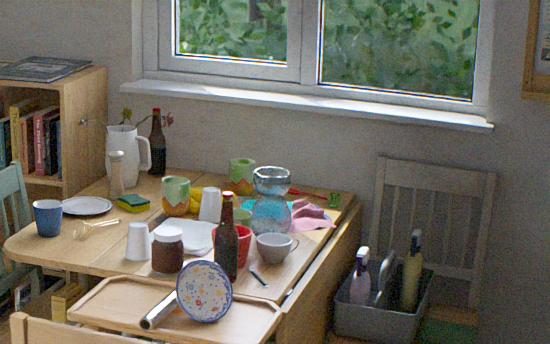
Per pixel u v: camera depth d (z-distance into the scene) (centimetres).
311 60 310.7
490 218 285.3
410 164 294.1
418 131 293.8
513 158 281.7
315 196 305.8
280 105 308.0
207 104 325.6
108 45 335.0
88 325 231.5
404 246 310.1
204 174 329.2
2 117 348.0
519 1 263.4
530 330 298.5
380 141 301.1
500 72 274.1
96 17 333.0
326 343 337.3
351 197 304.2
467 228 290.0
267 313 230.9
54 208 275.6
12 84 320.5
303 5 304.8
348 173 310.5
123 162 313.2
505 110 277.6
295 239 258.0
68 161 323.1
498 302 300.7
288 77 318.0
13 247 274.4
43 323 196.1
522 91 267.3
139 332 225.4
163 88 327.3
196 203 292.0
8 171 298.7
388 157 301.8
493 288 299.9
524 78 269.4
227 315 230.8
